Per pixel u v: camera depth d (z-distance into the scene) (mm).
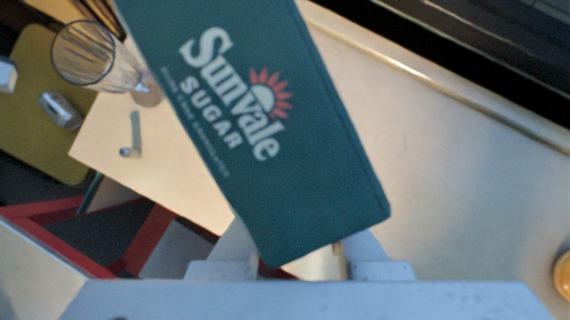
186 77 66
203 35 64
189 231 1167
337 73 514
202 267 88
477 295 62
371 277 82
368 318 59
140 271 1278
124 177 528
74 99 869
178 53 65
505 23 440
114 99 529
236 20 63
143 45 65
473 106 504
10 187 1453
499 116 493
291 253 75
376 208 72
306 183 71
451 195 507
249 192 72
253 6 62
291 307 61
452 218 508
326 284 66
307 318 59
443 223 508
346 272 86
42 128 873
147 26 64
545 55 438
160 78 67
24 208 589
